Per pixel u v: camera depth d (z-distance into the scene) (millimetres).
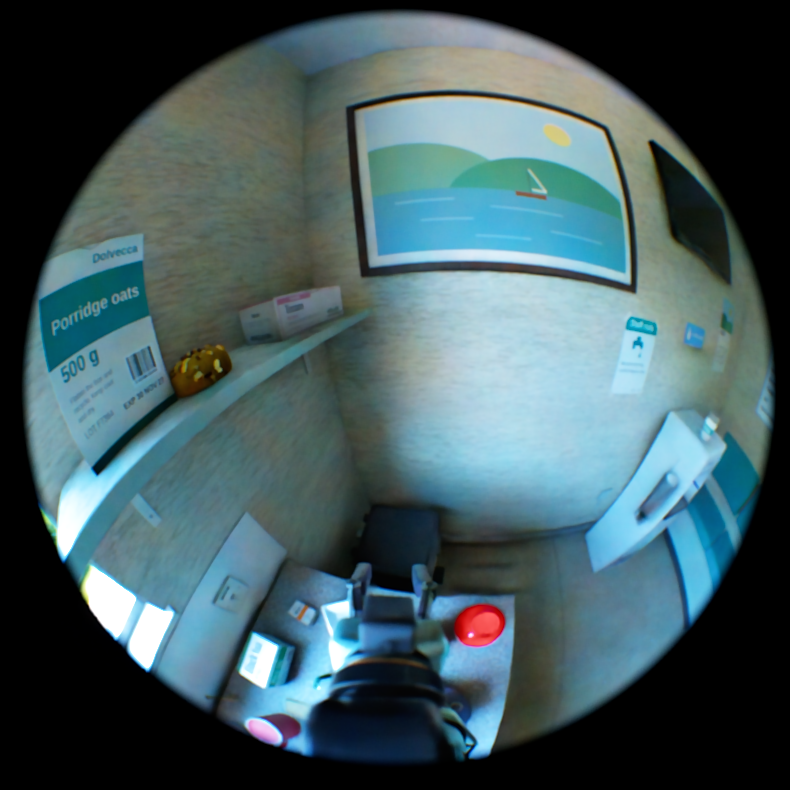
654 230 233
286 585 363
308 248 567
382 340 676
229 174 213
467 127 286
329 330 380
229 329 344
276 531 441
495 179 367
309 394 642
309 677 138
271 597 321
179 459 229
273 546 412
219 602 187
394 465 936
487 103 209
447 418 763
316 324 411
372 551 706
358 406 818
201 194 179
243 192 273
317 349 679
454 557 1106
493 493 914
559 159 263
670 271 268
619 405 575
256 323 324
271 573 374
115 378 79
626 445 638
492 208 415
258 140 221
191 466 251
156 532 141
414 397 750
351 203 483
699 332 273
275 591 340
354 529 928
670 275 276
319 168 426
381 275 580
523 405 677
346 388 791
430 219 467
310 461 635
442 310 595
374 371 734
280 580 373
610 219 302
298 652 197
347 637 52
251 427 412
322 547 640
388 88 223
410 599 69
